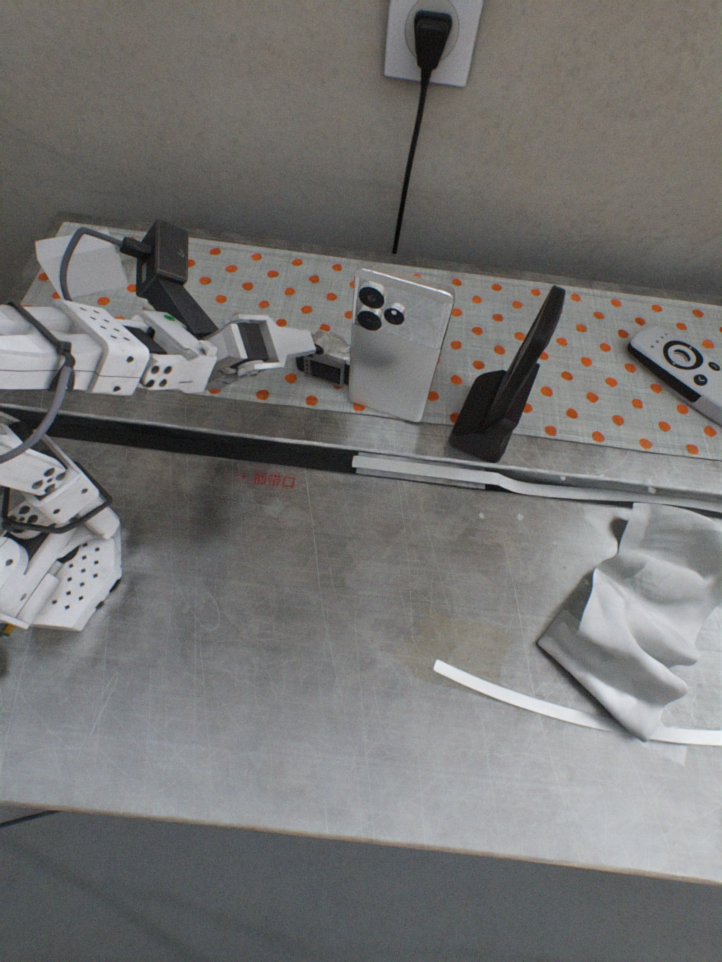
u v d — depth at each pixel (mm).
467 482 477
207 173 634
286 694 381
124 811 341
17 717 361
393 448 487
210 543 431
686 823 361
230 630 399
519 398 444
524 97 528
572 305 593
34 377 260
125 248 352
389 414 503
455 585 429
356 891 931
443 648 405
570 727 384
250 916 904
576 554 450
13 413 487
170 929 890
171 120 583
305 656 394
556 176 595
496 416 441
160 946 879
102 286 545
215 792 349
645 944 929
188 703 373
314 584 421
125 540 426
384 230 680
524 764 370
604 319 586
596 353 561
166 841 945
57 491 324
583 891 956
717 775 377
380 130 570
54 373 268
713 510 499
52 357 261
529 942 917
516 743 376
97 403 487
